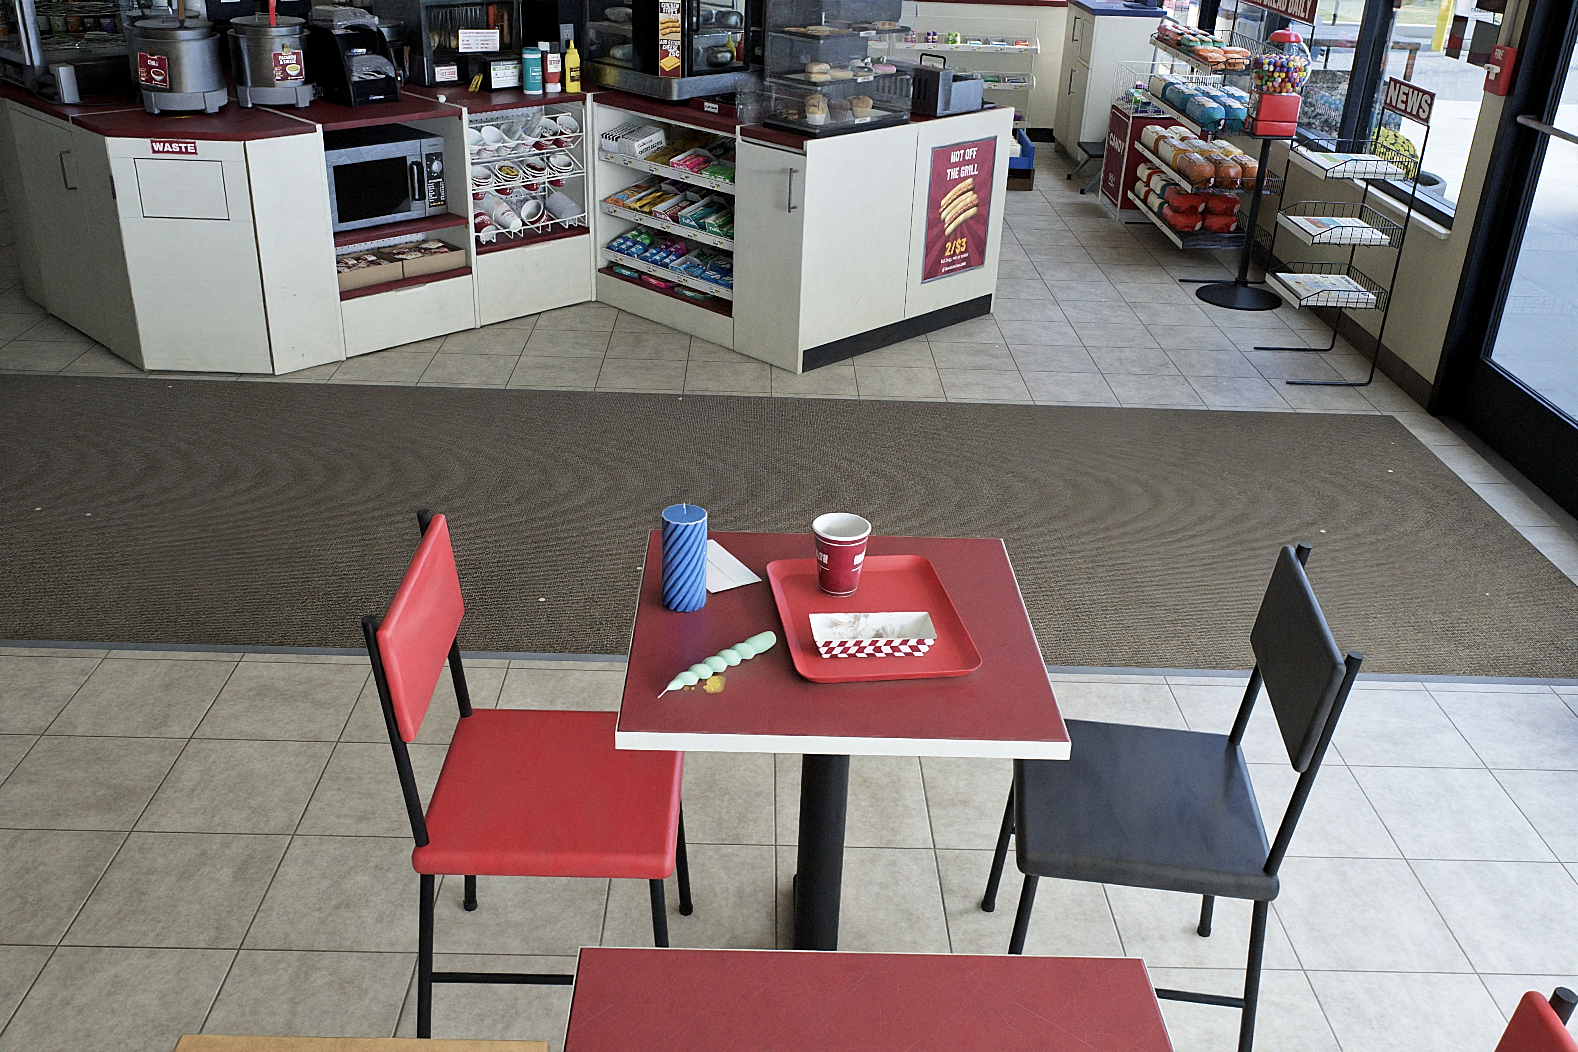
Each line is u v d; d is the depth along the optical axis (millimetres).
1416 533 4206
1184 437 4833
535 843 2096
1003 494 4353
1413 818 2962
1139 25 8268
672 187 5783
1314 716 1963
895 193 5345
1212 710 3309
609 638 3491
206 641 3410
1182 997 2198
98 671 3288
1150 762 2339
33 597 3570
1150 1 8315
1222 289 6379
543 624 3541
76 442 4456
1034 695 1964
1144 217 7760
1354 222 5403
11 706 3147
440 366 5222
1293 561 2204
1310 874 2787
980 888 2714
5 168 5520
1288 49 7776
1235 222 6826
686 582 2117
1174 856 2122
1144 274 6711
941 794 2978
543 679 3325
